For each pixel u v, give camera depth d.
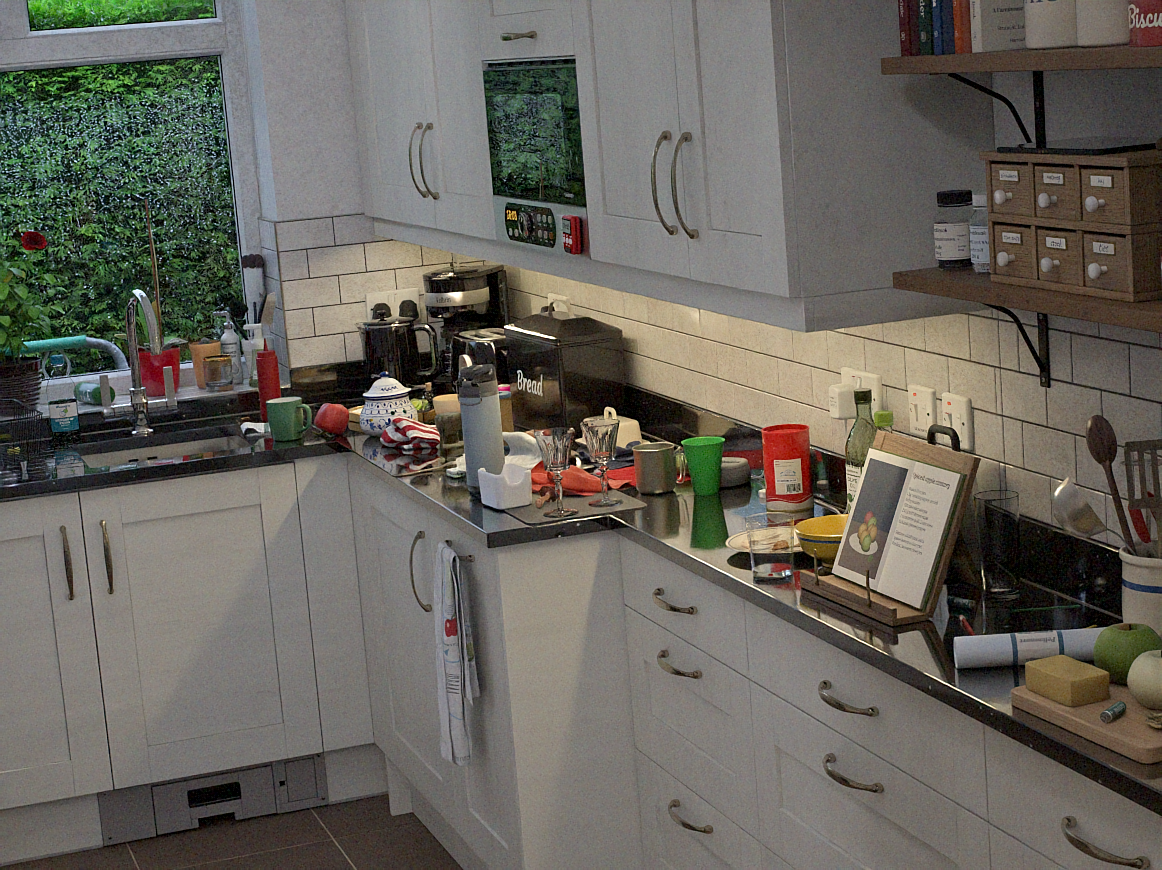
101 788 5.267
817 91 3.368
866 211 3.422
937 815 3.152
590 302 5.358
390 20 5.419
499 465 4.521
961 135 3.458
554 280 5.595
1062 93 3.277
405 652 5.072
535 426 5.213
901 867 3.304
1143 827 2.640
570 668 4.302
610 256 4.132
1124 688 2.875
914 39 3.280
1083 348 3.295
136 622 5.249
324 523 5.359
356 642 5.426
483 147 4.801
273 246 5.874
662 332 4.927
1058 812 2.826
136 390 5.619
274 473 5.302
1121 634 2.872
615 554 4.300
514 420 5.333
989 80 3.461
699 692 3.989
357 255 5.902
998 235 3.135
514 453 4.887
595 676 4.321
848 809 3.458
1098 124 3.198
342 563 5.387
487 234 4.857
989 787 2.993
